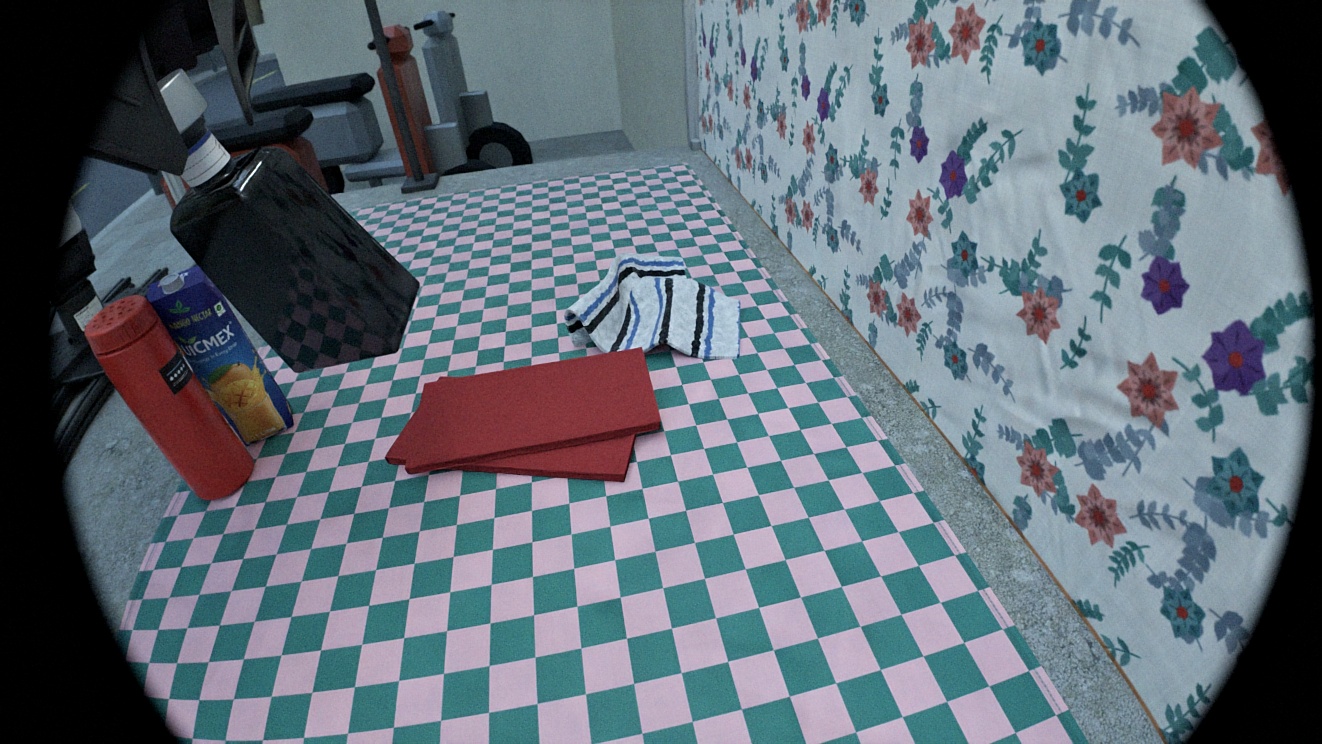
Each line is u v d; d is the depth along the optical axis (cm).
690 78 98.9
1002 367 35.2
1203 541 22.2
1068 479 30.7
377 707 28.5
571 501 39.9
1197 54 18.5
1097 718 25.8
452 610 33.4
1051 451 31.8
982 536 35.8
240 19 29.4
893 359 49.0
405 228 82.2
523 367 49.6
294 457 44.4
